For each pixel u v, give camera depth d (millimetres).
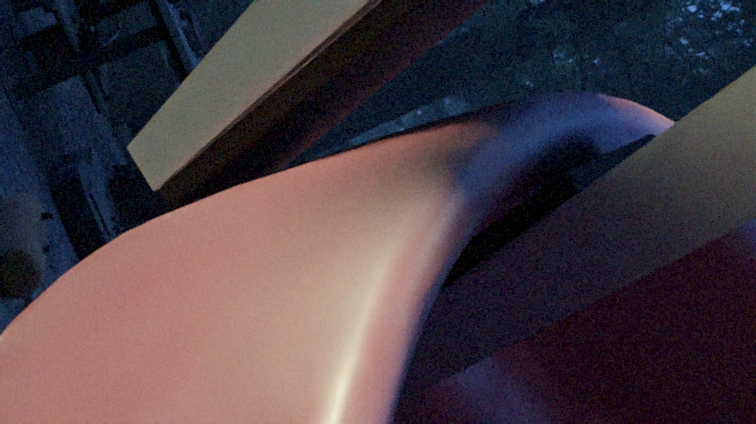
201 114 154
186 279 129
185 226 141
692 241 132
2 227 6367
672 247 133
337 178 135
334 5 144
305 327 116
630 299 188
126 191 10311
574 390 201
